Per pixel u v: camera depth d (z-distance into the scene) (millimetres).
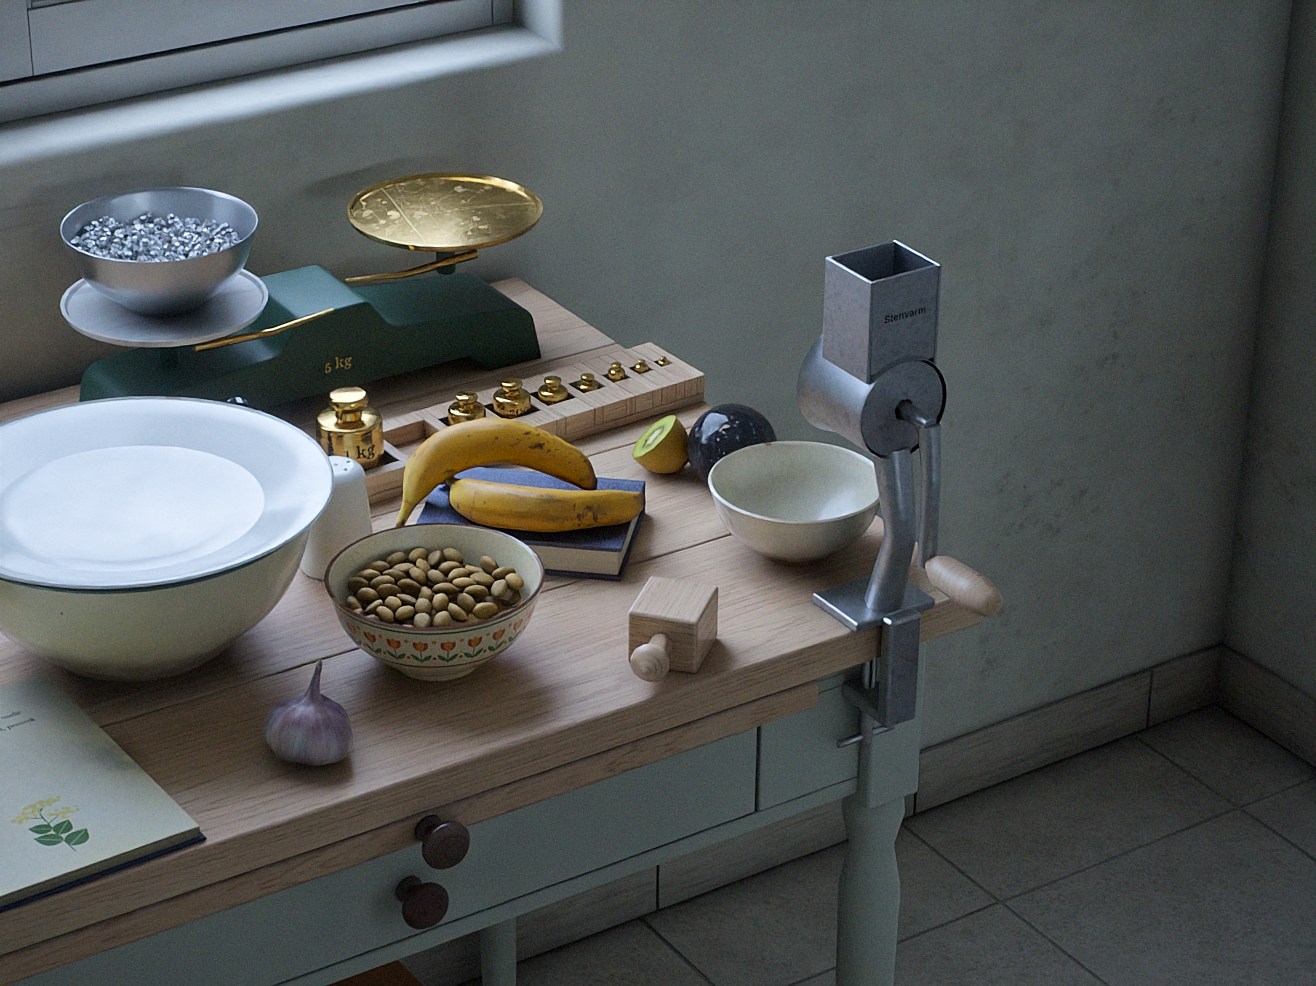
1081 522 3254
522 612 2042
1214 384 3284
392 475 2306
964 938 3090
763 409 2937
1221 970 3047
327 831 1950
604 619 2155
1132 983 3026
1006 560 3213
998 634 3253
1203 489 3343
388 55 2605
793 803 2235
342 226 2587
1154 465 3283
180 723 2028
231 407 2174
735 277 2851
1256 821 3286
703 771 2167
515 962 2957
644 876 3092
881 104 2864
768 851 3178
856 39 2816
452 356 2487
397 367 2461
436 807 1994
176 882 1899
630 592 2190
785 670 2121
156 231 2380
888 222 2929
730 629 2144
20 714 2017
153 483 2105
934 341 2079
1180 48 3052
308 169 2546
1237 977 3037
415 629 2009
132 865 1880
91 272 2299
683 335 2844
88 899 1866
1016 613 3255
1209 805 3311
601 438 2408
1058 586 3275
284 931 2011
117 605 1962
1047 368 3131
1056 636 3306
